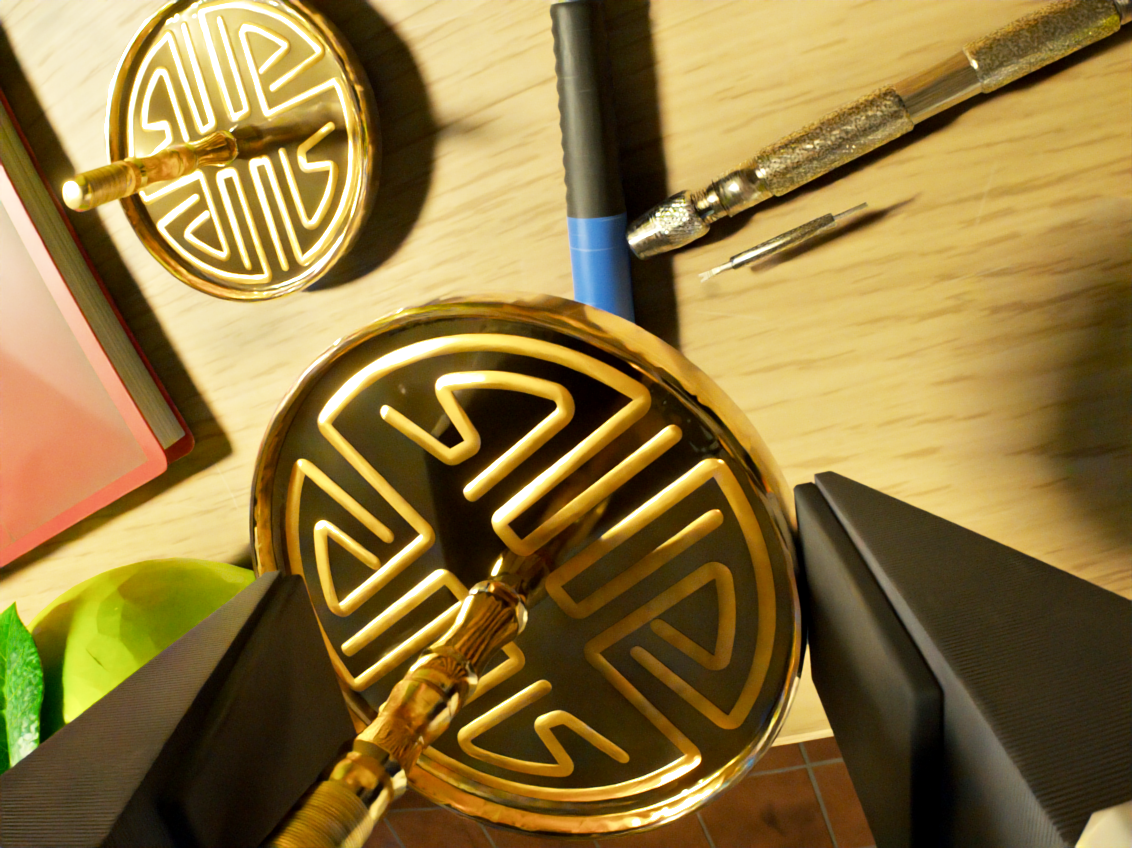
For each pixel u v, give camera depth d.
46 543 0.240
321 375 0.093
